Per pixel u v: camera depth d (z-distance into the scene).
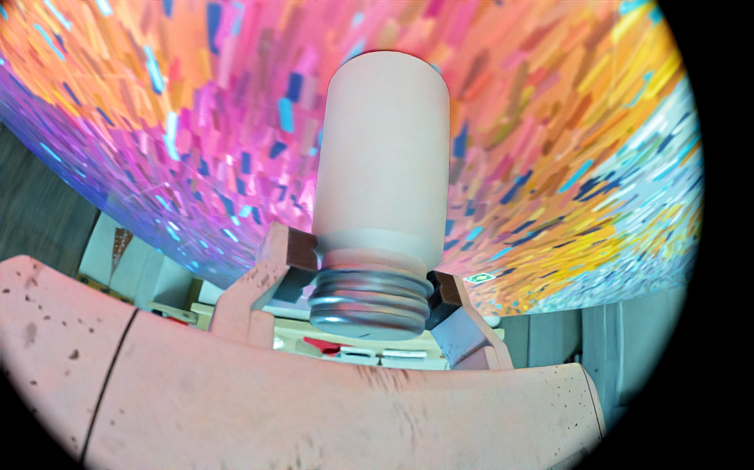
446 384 0.067
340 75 0.137
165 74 0.165
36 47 0.146
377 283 0.090
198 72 0.161
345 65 0.138
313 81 0.158
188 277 1.705
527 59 0.121
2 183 0.381
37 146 0.263
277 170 0.229
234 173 0.241
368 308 0.086
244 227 0.324
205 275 0.543
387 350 0.954
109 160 0.258
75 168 0.288
